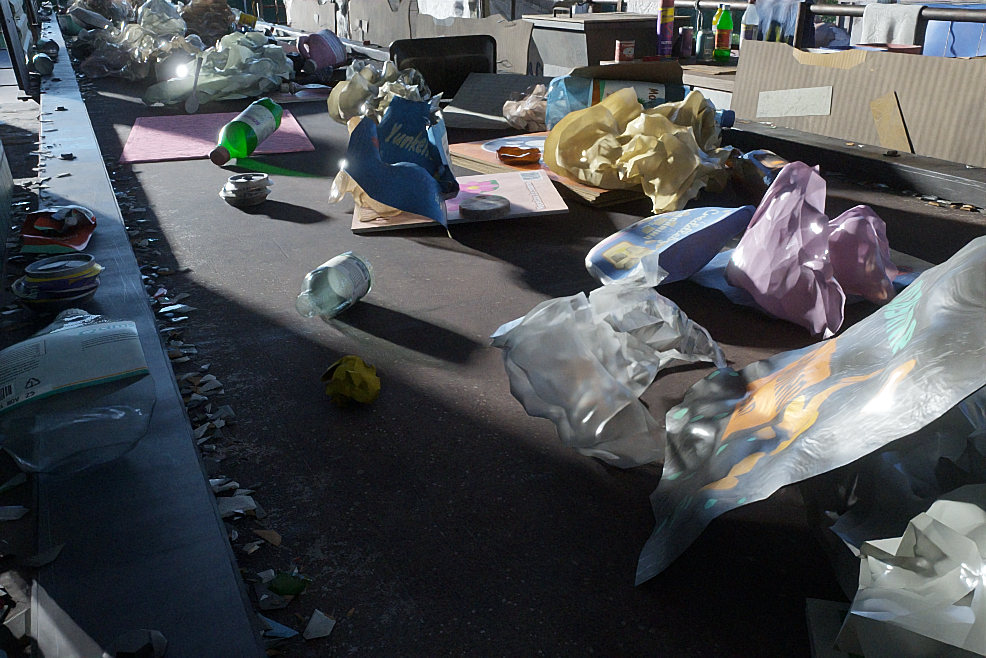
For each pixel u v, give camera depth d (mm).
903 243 999
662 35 3455
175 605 385
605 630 417
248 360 712
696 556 469
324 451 575
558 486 534
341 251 990
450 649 406
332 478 544
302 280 897
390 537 487
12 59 2214
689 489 460
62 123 1655
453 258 962
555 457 565
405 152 1072
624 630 416
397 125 1082
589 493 526
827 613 409
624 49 3376
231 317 802
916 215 1112
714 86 2894
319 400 644
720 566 461
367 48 3263
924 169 1206
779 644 407
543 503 517
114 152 1559
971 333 356
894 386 367
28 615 396
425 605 434
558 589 445
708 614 426
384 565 464
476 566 462
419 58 2010
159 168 1426
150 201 1218
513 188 1177
